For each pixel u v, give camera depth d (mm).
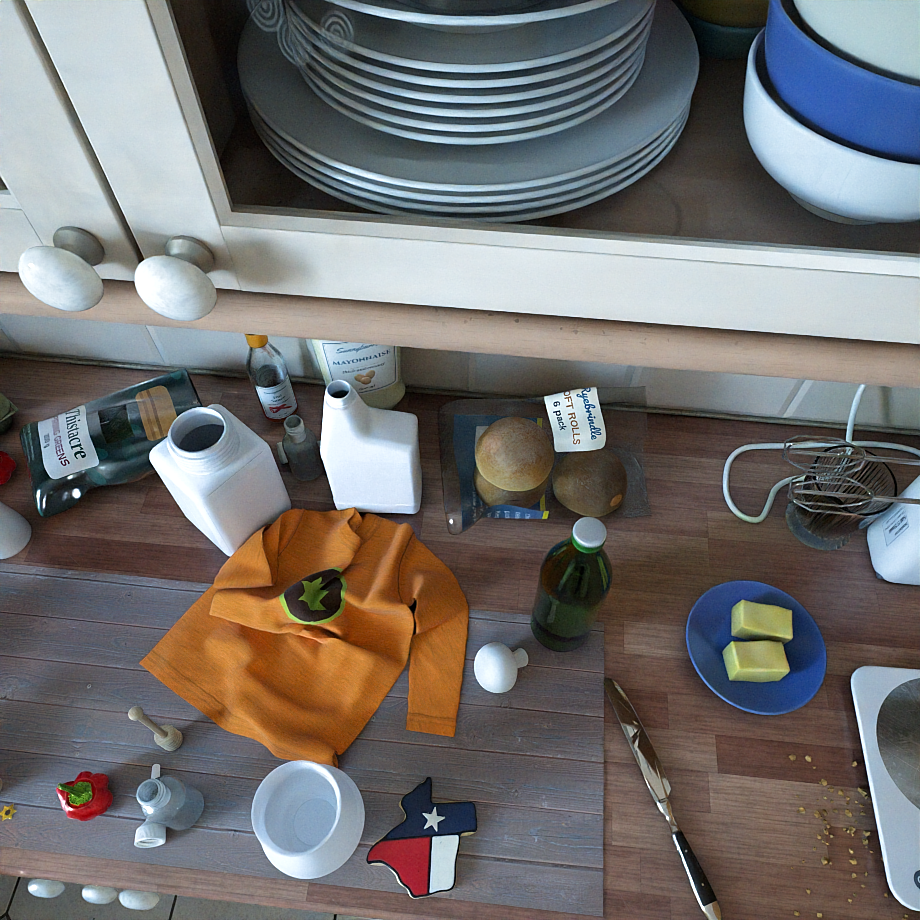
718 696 785
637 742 754
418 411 976
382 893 689
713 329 407
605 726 768
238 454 772
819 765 750
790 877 698
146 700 777
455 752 752
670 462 937
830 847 711
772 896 689
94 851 704
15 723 764
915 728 750
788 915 682
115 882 692
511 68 358
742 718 773
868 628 825
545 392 970
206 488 751
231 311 418
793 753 755
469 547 874
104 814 720
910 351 400
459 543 876
